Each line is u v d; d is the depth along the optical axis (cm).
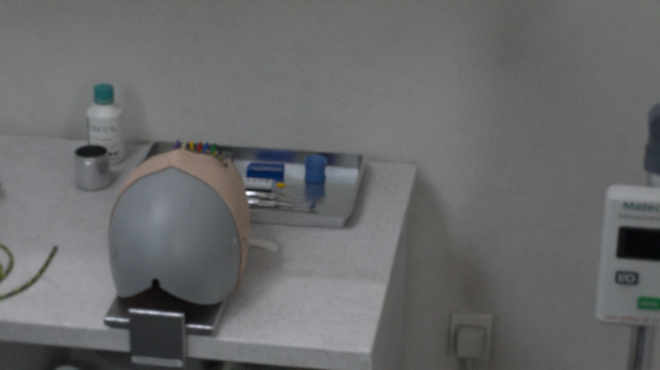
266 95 215.4
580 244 217.9
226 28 212.2
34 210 201.4
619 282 182.8
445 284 223.5
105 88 210.3
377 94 213.0
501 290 222.7
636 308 184.1
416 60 210.2
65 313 179.1
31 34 216.7
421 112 213.2
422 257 222.3
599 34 205.1
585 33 205.3
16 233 195.9
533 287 221.7
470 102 211.6
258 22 211.2
